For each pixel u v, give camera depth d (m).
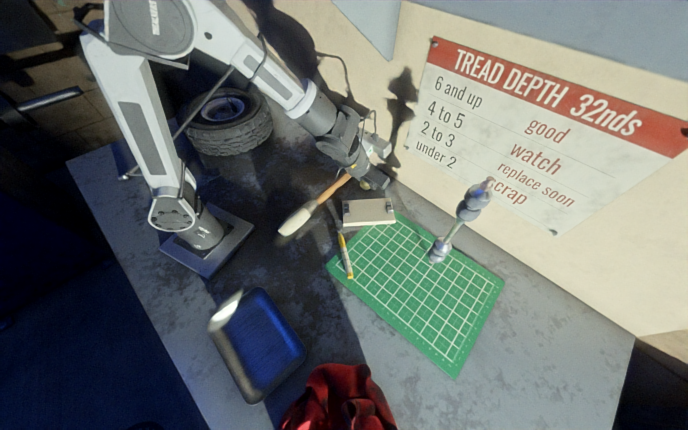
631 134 0.291
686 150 0.270
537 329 0.443
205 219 0.457
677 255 0.329
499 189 0.453
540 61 0.311
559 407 0.379
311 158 0.690
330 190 0.594
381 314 0.450
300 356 0.400
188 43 0.227
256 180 0.638
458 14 0.162
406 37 0.410
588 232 0.390
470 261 0.514
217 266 0.485
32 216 1.073
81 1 1.471
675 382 0.459
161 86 1.987
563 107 0.320
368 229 0.555
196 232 0.454
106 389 1.076
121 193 0.605
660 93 0.259
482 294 0.475
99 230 1.506
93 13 1.528
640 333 0.428
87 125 1.810
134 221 0.559
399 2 0.381
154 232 0.544
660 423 0.444
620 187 0.328
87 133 1.833
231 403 0.374
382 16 0.372
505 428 0.363
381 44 0.406
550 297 0.476
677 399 0.477
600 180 0.338
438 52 0.388
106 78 0.244
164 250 0.501
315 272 0.497
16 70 1.449
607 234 0.373
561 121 0.330
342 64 0.543
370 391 0.365
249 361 0.398
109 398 1.058
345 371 0.370
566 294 0.480
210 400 0.376
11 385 1.078
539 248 0.469
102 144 1.934
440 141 0.481
